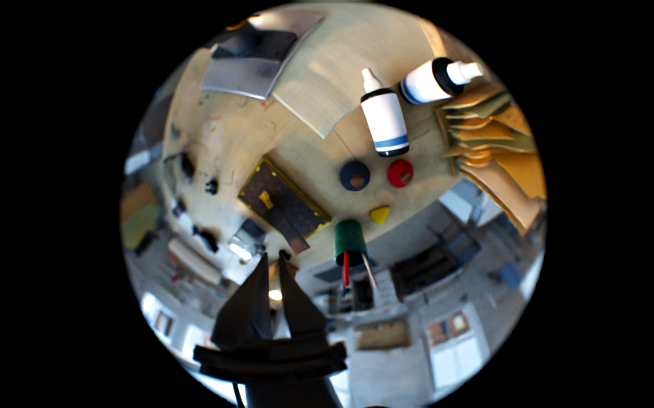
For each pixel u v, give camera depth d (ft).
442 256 6.071
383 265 7.061
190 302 5.012
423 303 5.052
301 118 0.542
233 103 0.411
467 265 4.298
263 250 1.189
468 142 0.381
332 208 0.913
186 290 5.359
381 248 5.919
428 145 0.596
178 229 1.177
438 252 6.474
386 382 2.175
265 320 0.192
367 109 0.423
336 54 0.297
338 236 0.873
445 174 0.705
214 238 1.203
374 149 0.653
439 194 0.818
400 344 3.907
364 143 0.634
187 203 0.841
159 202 3.184
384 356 3.835
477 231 4.721
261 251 1.206
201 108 0.344
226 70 0.222
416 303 5.373
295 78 0.387
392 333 4.781
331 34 0.193
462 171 0.572
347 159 0.697
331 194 0.842
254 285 0.194
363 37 0.198
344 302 8.093
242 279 2.065
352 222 0.945
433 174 0.718
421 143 0.596
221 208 0.901
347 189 0.769
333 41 0.232
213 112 0.403
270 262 1.428
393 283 6.280
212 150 0.573
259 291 0.201
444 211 4.498
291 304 0.176
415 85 0.285
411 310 4.862
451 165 0.626
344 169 0.687
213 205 0.876
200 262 1.492
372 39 0.201
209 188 0.725
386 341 4.561
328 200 0.871
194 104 0.294
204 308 5.974
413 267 7.257
